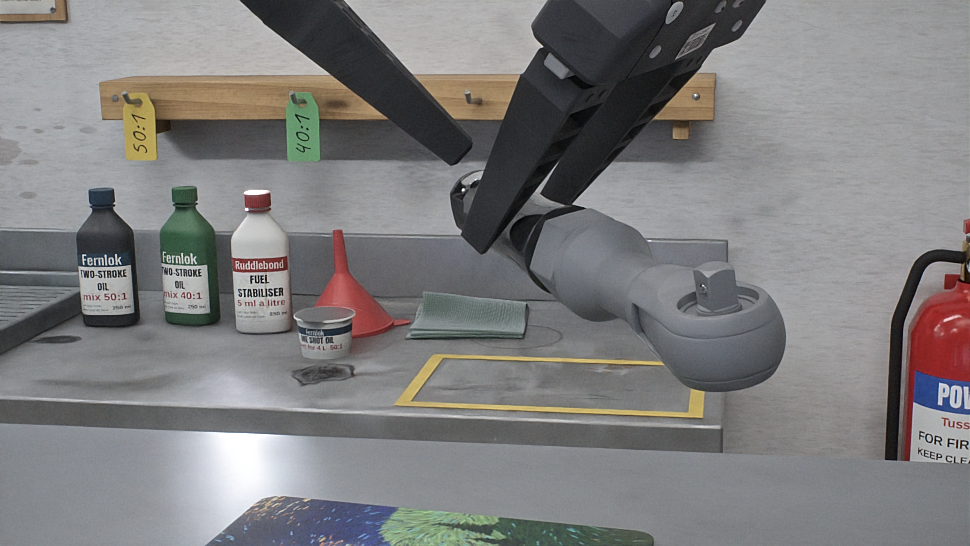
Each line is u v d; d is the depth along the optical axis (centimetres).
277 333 164.7
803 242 174.2
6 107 190.3
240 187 186.6
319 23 51.0
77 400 140.2
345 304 163.2
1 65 189.0
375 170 182.5
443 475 114.9
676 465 116.2
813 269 174.8
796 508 106.4
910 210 170.8
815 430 179.5
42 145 190.6
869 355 176.0
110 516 107.4
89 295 168.0
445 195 181.5
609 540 100.2
